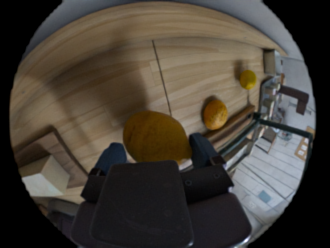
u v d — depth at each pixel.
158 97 0.182
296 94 0.293
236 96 0.264
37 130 0.108
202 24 0.096
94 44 0.082
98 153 0.176
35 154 0.102
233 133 0.287
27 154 0.090
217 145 0.271
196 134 0.105
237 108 0.286
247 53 0.227
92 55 0.112
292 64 0.542
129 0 0.054
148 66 0.156
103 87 0.143
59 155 0.130
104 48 0.107
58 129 0.131
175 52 0.162
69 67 0.105
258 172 1.682
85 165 0.173
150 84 0.169
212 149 0.080
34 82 0.061
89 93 0.137
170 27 0.100
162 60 0.160
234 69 0.226
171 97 0.191
